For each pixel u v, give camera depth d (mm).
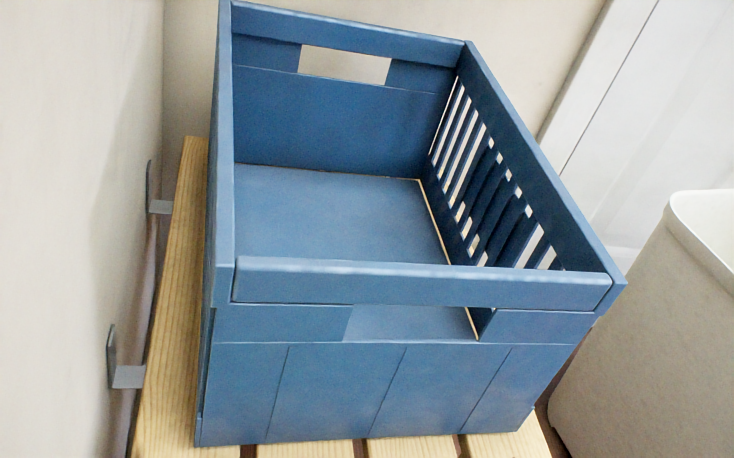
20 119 233
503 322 453
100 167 405
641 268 894
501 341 470
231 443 499
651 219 1136
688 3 838
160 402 521
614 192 1081
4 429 251
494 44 835
